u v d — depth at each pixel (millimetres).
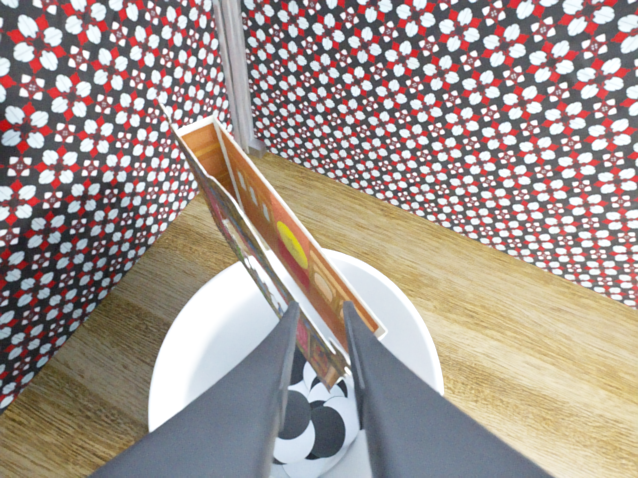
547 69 540
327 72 713
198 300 383
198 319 404
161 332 707
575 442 684
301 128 871
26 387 631
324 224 891
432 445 69
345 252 854
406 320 417
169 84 646
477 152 708
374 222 912
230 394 86
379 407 81
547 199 723
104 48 499
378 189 925
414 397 85
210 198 249
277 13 660
